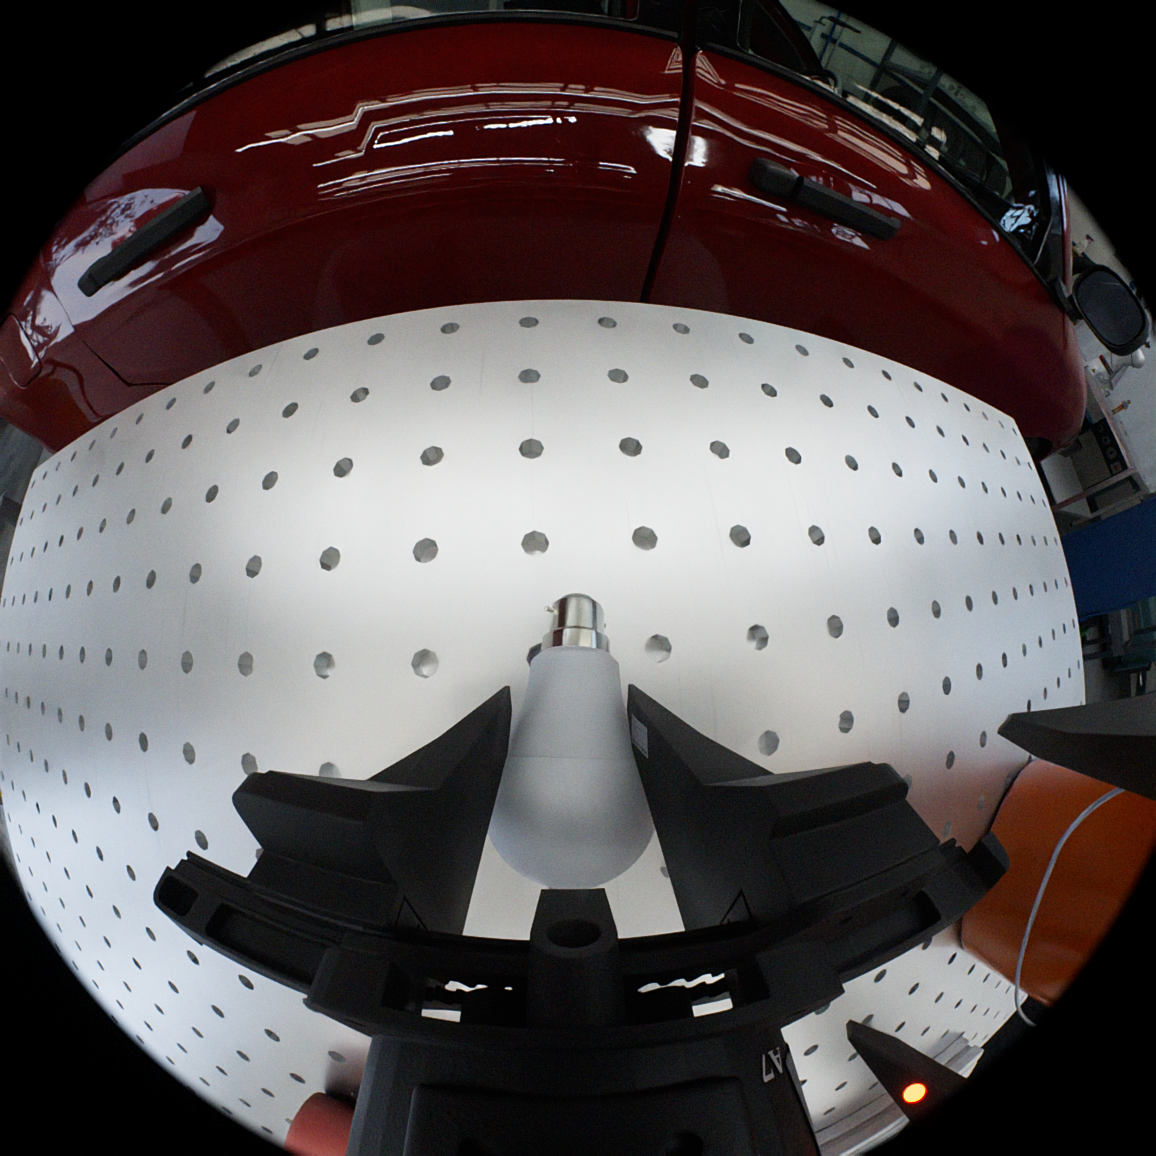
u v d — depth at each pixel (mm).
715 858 58
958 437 229
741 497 184
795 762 154
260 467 168
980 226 190
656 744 90
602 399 192
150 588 144
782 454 194
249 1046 70
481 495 173
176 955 83
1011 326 302
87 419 279
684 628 165
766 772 67
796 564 178
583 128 196
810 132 170
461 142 194
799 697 161
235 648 144
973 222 190
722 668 162
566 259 345
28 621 114
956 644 177
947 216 200
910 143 140
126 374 267
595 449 183
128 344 228
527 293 391
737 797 53
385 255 295
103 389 259
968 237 211
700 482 184
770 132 181
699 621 167
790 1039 107
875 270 302
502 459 178
